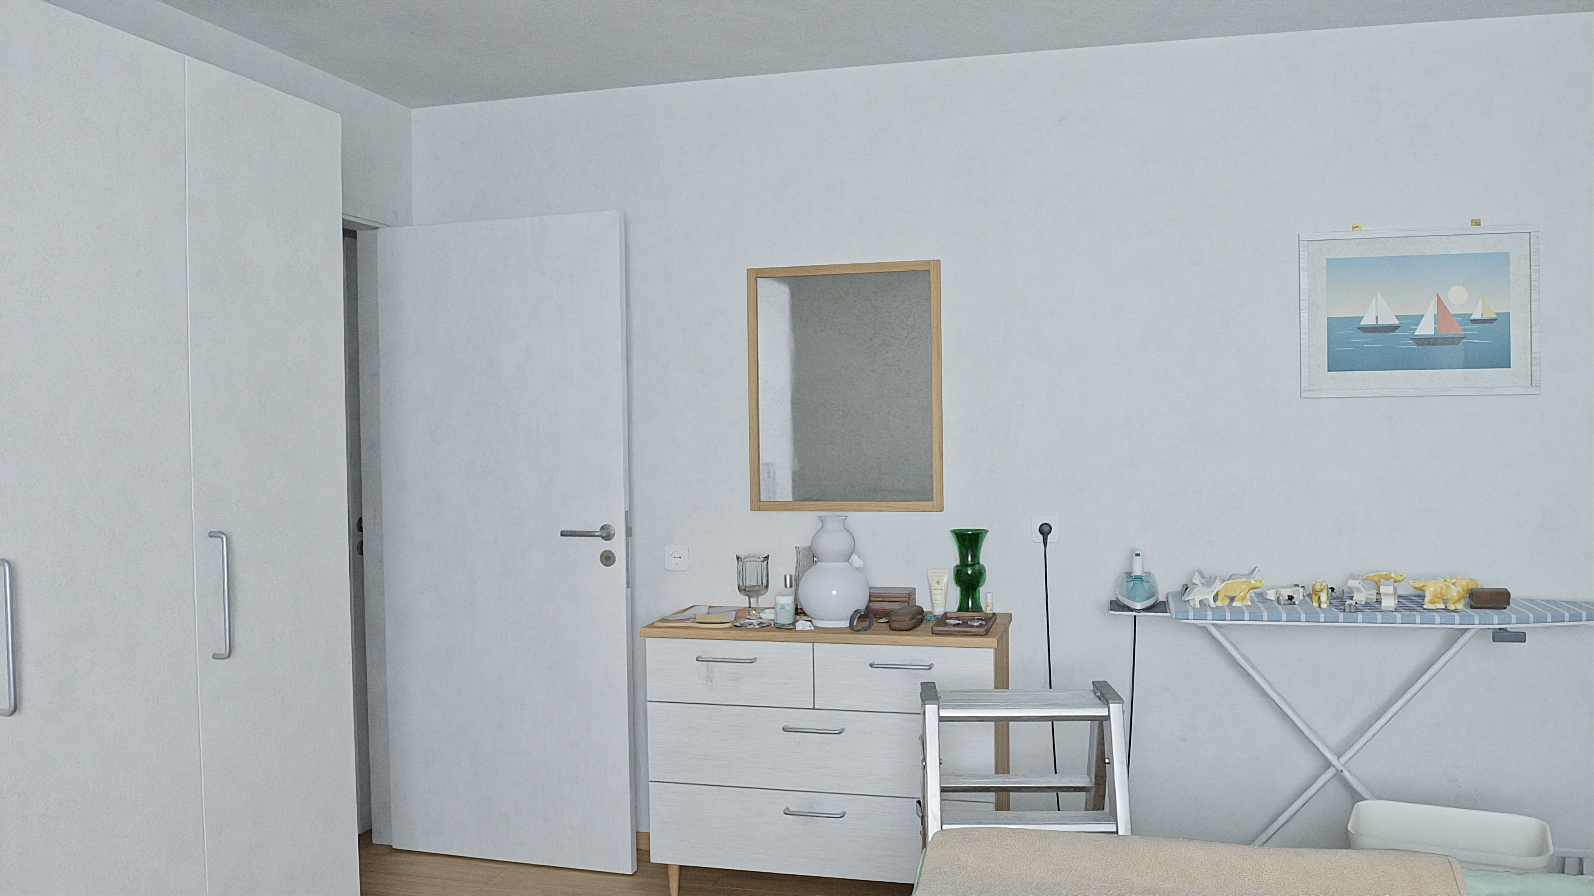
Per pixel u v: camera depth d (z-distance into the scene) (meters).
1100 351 3.571
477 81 3.818
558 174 3.993
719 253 3.860
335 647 2.772
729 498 3.871
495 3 3.111
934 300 3.669
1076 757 3.617
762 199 3.820
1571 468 3.259
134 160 2.200
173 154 2.294
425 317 3.883
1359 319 3.381
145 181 2.226
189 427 2.336
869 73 3.724
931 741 2.614
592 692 3.746
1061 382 3.602
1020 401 3.634
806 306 3.780
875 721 3.325
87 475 2.095
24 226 1.969
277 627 2.579
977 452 3.670
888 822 3.322
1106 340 3.566
